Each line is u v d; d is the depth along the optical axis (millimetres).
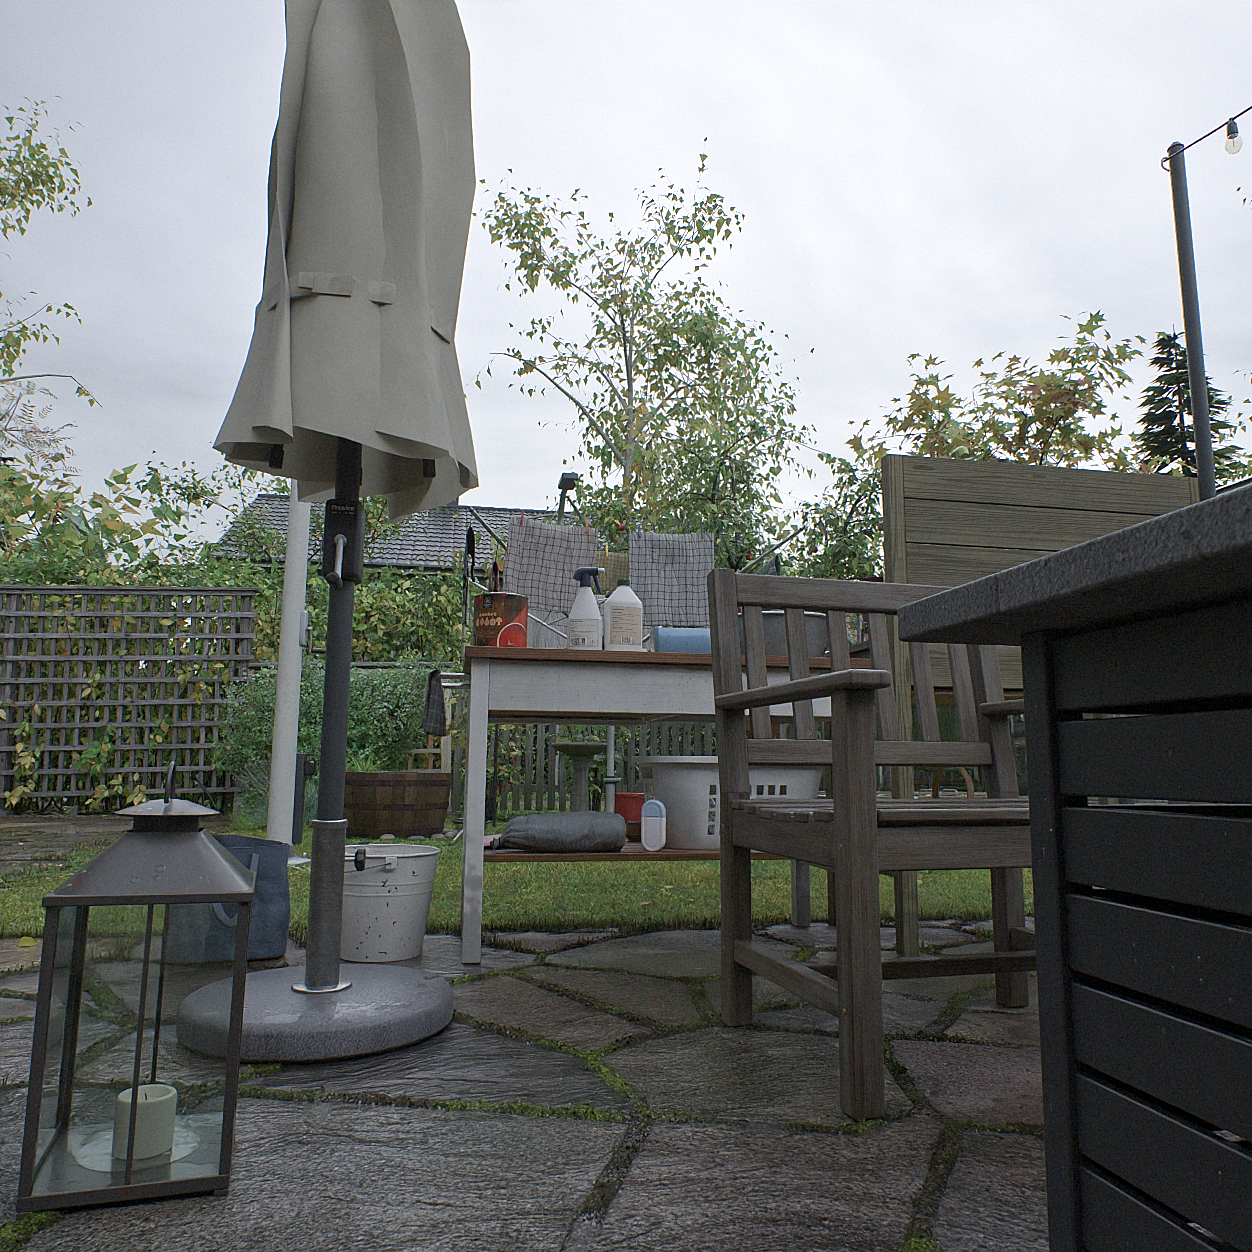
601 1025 1744
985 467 2665
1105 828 825
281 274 1754
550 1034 1685
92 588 8359
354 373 1696
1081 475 2721
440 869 4146
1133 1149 774
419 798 5772
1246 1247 660
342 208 1758
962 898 3405
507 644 2581
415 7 1973
